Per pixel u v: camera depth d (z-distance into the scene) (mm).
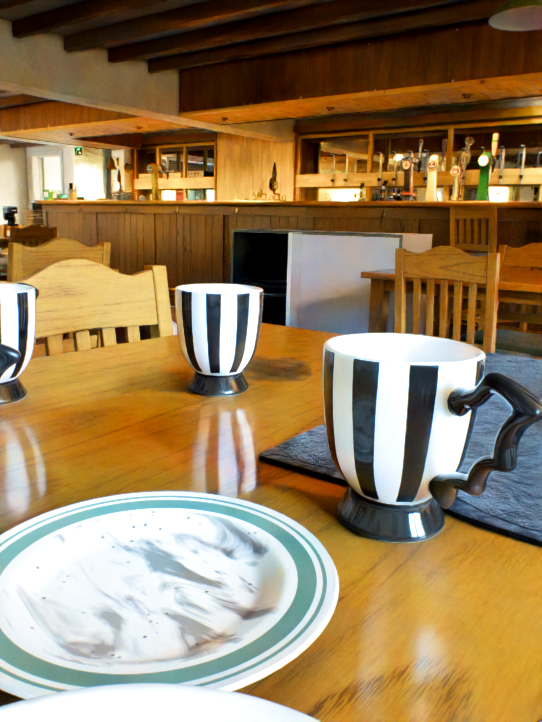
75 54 5104
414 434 342
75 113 6987
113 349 892
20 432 541
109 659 252
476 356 369
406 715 240
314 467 471
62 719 94
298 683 255
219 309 633
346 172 7225
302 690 251
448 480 343
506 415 614
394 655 273
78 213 7677
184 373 764
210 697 96
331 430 373
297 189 7693
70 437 532
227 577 316
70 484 439
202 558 333
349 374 349
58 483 440
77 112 6964
